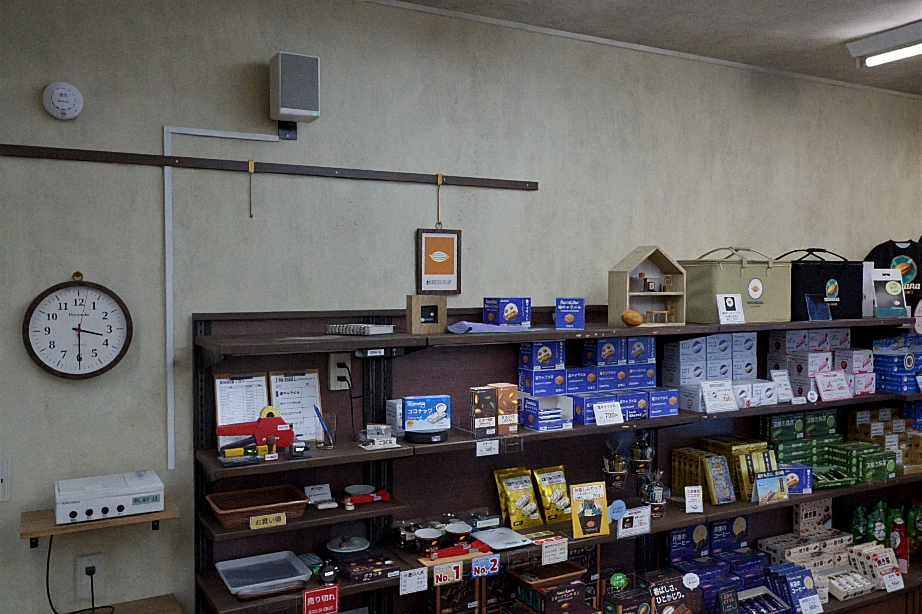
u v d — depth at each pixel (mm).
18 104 2185
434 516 2820
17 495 2213
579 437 3118
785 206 3672
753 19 2901
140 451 2363
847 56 3389
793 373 3469
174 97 2377
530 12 2821
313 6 2573
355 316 2633
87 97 2266
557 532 2803
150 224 2356
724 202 3484
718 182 3463
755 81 3552
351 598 2679
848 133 3869
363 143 2669
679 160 3351
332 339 2264
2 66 2164
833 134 3816
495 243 2930
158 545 2396
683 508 3097
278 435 2371
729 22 2934
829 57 3404
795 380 3467
